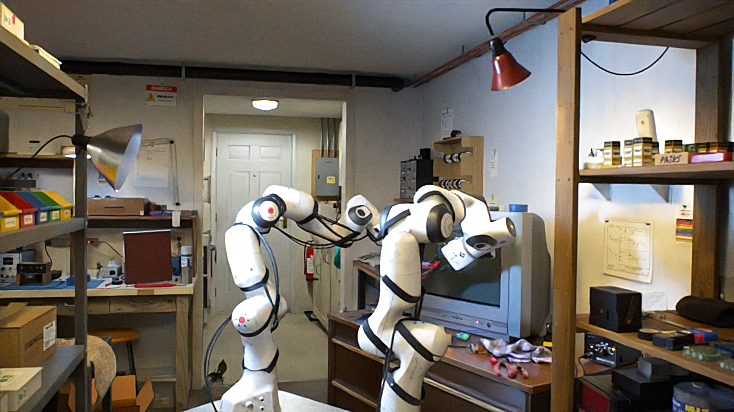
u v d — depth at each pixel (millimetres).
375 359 2447
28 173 3855
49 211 1560
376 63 3879
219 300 6620
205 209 6562
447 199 1786
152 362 4085
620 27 1681
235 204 6640
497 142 3264
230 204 6630
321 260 5859
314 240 6291
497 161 3259
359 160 4383
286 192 2171
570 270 1664
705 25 1643
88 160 3963
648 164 1504
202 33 3176
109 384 2055
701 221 1820
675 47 1822
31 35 3238
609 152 1632
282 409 2095
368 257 4246
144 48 3528
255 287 2054
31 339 1553
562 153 1707
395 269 1649
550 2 2582
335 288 5197
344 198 4381
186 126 4101
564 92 1699
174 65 4010
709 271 1788
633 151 1525
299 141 6780
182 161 4100
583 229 2487
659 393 1500
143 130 4038
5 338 1467
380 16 2831
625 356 1964
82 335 1839
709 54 1792
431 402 2179
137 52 3633
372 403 2468
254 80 4028
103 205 3712
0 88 1769
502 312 2271
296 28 3059
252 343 2007
